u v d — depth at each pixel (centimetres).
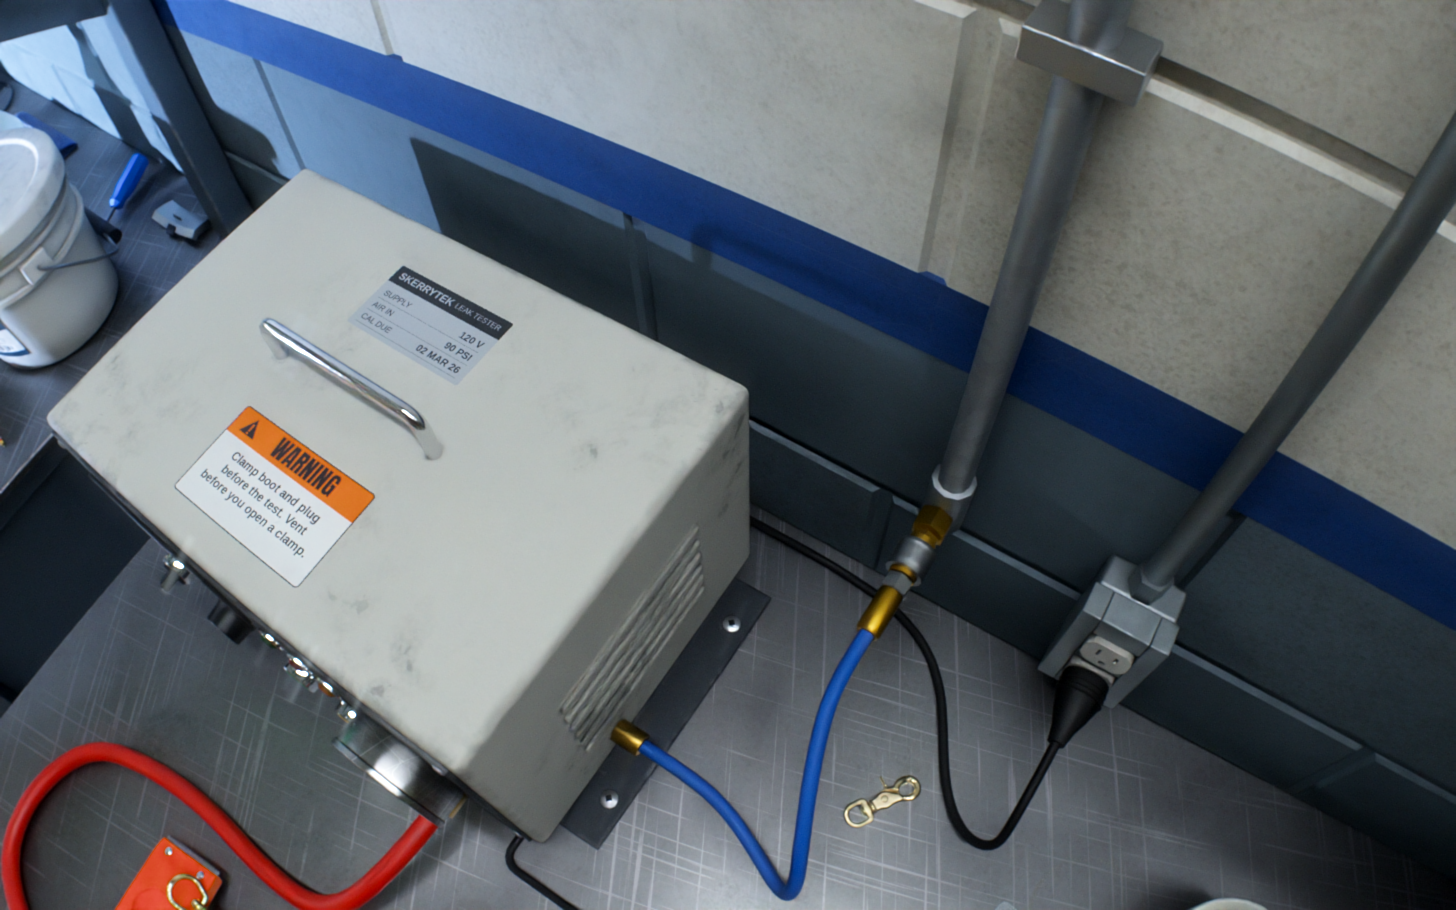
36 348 89.2
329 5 62.8
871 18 40.6
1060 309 47.5
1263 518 49.4
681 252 62.7
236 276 63.1
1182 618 60.9
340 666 48.3
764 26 44.3
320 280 62.6
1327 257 35.8
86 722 69.7
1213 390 45.2
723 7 44.8
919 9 38.8
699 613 70.6
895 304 54.6
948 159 44.9
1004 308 46.1
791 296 59.7
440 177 72.8
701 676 71.7
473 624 49.6
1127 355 47.1
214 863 64.1
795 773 68.1
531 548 51.9
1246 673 61.1
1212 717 67.9
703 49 47.7
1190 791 66.0
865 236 51.8
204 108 88.9
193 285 62.9
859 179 48.8
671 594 61.4
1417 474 40.5
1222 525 52.6
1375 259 32.4
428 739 46.3
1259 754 67.9
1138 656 57.9
